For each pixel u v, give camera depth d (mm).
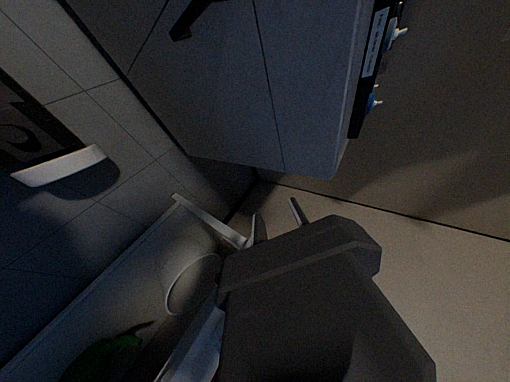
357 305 50
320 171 297
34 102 325
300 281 65
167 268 563
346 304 52
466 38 326
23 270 459
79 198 518
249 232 1030
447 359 447
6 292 444
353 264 61
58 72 424
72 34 427
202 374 328
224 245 1028
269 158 364
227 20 193
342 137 249
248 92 257
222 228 484
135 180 640
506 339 436
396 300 567
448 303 519
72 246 533
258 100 257
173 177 773
